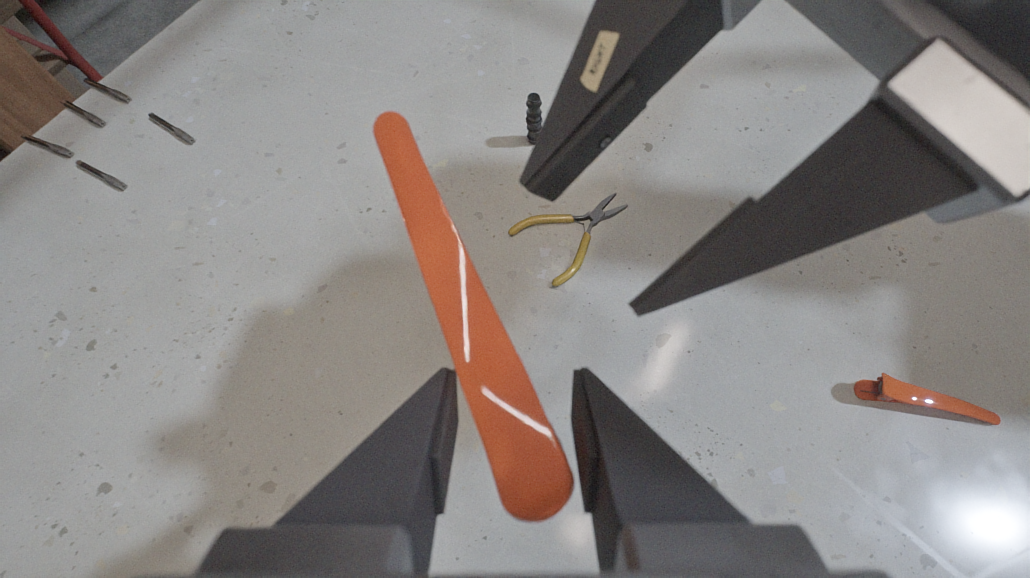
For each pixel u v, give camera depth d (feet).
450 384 0.417
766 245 0.323
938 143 0.274
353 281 1.620
